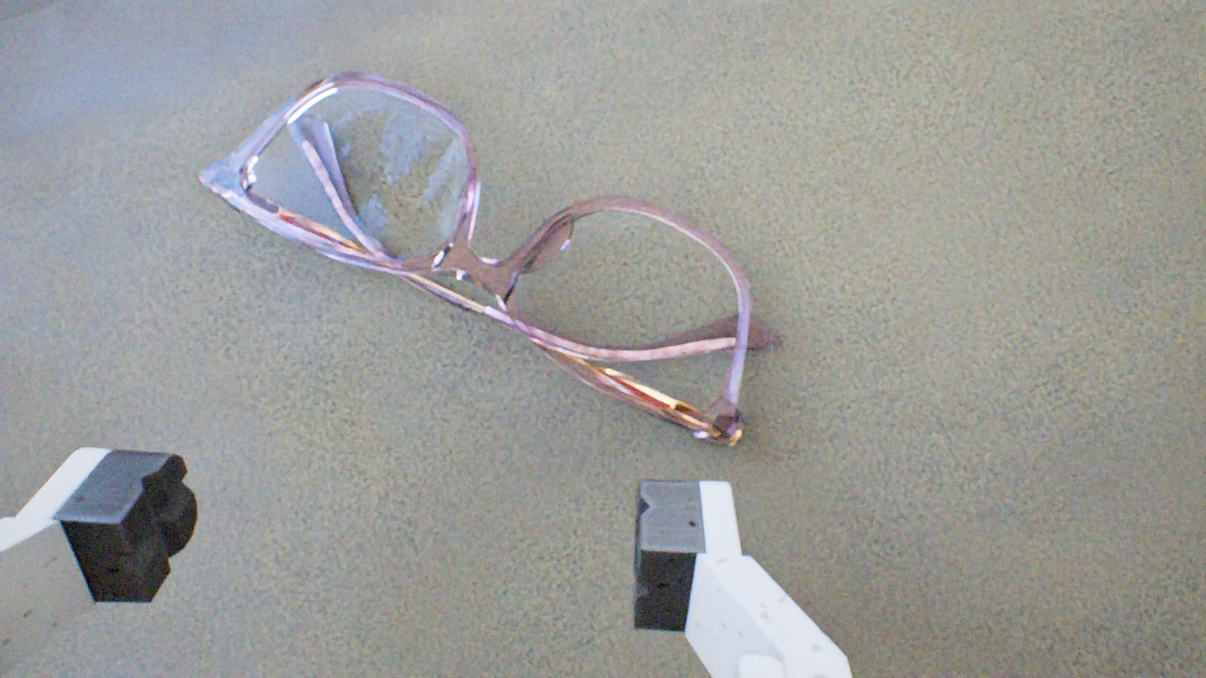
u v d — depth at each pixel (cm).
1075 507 18.8
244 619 18.6
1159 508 18.8
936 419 19.3
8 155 21.0
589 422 19.4
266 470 19.3
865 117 20.8
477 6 21.7
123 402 19.7
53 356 19.9
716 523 12.1
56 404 19.7
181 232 20.5
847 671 10.0
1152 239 20.1
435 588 18.7
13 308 20.2
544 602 18.6
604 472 19.1
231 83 21.3
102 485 12.2
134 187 20.8
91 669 18.5
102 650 18.5
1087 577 18.5
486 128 21.0
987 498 18.9
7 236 20.6
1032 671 18.1
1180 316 19.7
